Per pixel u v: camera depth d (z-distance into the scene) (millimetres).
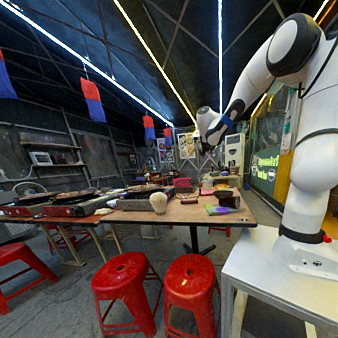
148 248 1520
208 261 713
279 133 4062
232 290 441
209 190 1237
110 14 1312
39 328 753
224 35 1747
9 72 1875
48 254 1479
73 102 2857
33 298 946
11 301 921
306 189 280
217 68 2328
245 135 4335
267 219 2107
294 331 533
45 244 1695
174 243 1593
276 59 275
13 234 1644
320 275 356
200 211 726
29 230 1803
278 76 307
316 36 232
